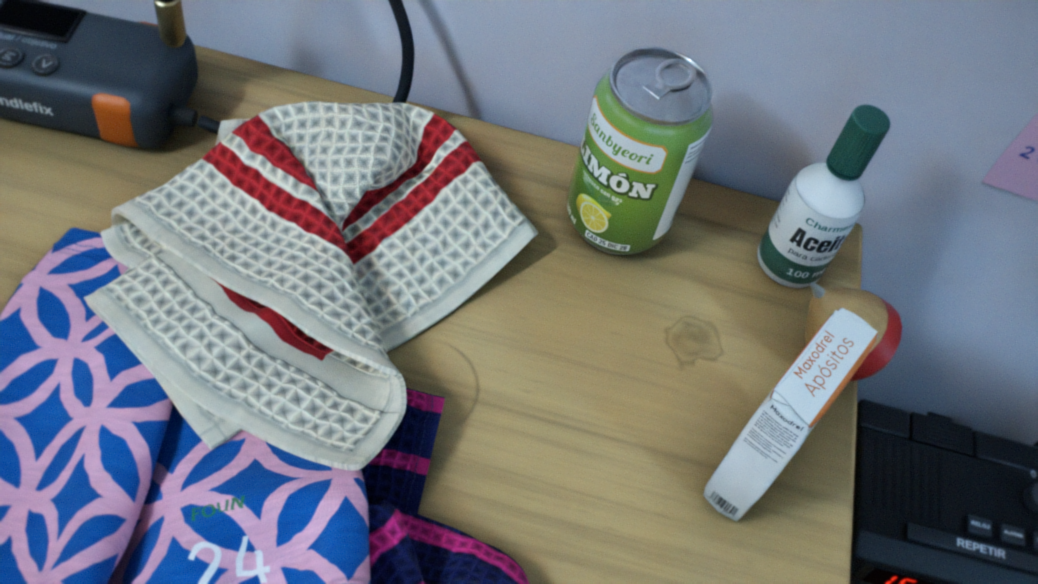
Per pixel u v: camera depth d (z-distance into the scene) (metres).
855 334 0.464
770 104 0.610
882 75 0.574
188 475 0.456
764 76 0.594
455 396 0.535
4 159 0.582
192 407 0.474
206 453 0.466
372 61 0.655
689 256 0.612
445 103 0.671
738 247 0.622
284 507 0.437
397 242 0.570
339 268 0.535
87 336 0.505
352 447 0.472
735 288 0.603
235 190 0.558
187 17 0.661
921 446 0.680
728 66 0.595
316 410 0.487
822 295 0.537
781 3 0.553
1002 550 0.639
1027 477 0.677
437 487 0.505
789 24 0.562
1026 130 0.579
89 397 0.472
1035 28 0.527
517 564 0.470
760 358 0.577
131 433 0.458
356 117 0.568
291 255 0.536
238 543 0.431
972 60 0.552
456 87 0.657
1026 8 0.520
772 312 0.597
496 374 0.547
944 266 0.684
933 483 0.664
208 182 0.559
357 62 0.659
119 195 0.579
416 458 0.501
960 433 0.690
